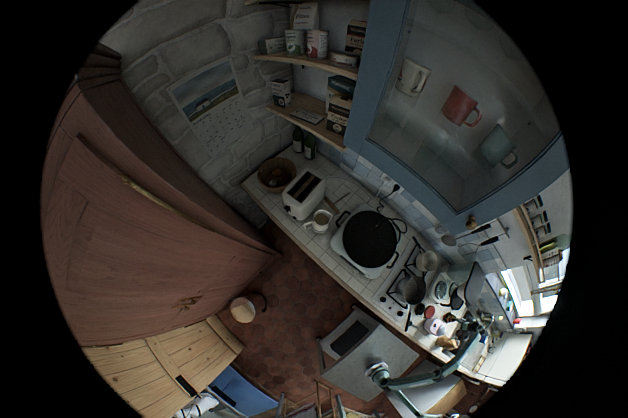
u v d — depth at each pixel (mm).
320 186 796
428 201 360
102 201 99
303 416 502
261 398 753
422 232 836
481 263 493
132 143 139
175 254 331
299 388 982
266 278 1595
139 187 158
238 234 601
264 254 1019
